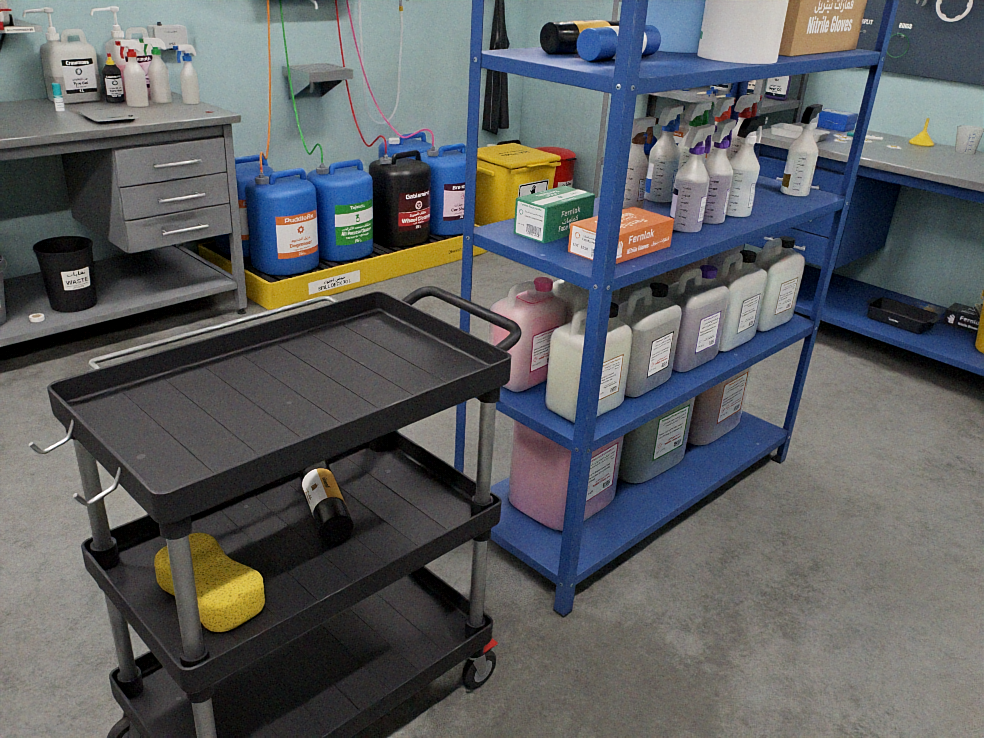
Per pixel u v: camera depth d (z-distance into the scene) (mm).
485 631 1932
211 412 1482
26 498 2615
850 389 3568
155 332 3706
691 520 2694
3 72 3490
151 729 1696
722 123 2176
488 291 4336
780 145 3750
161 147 3374
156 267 3957
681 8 2072
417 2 4784
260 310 3975
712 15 1993
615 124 1697
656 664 2147
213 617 1456
